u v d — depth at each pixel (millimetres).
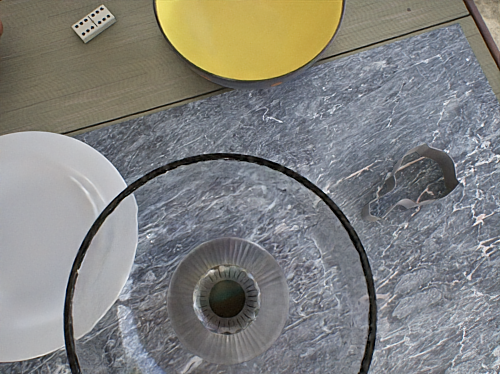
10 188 451
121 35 509
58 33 509
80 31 500
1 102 487
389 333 425
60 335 394
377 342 423
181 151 472
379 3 521
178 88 492
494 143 476
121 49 504
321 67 499
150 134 477
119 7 518
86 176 437
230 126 480
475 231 451
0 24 466
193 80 495
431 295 435
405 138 477
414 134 478
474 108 486
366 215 440
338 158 471
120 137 476
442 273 440
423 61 501
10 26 511
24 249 437
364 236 449
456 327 427
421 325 427
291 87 492
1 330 399
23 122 481
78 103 487
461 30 511
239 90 491
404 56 503
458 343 423
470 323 428
